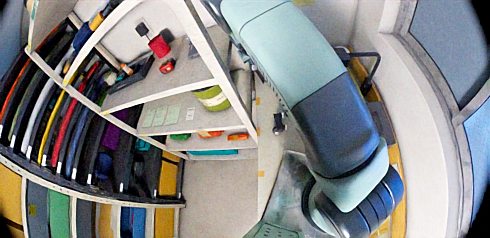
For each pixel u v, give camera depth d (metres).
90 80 0.640
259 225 0.248
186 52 0.582
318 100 0.120
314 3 0.514
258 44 0.132
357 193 0.105
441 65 0.145
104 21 0.223
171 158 1.432
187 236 1.208
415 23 0.211
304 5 0.536
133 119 1.043
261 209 0.515
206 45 0.330
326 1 0.491
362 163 0.106
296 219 0.275
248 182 1.369
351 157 0.105
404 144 0.326
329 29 0.624
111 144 0.908
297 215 0.279
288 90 0.128
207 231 1.202
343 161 0.110
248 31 0.133
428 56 0.200
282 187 0.325
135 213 0.858
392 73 0.372
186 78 0.483
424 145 0.213
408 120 0.305
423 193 0.168
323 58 0.118
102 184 0.820
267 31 0.128
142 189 1.099
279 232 0.233
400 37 0.323
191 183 1.526
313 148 0.128
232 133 1.125
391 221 0.276
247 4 0.131
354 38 0.605
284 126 0.625
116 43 0.682
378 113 0.407
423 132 0.222
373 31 0.418
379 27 0.368
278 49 0.127
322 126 0.120
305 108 0.123
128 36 0.659
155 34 0.682
